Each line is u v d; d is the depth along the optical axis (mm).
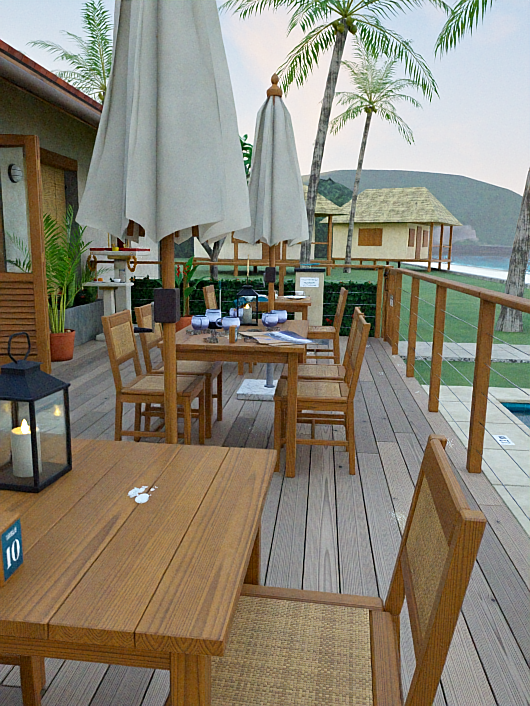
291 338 3291
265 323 3788
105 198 2090
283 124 4591
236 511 1144
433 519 1078
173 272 2176
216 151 1909
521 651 1856
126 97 2032
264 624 1269
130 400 3327
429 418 4408
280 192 4638
